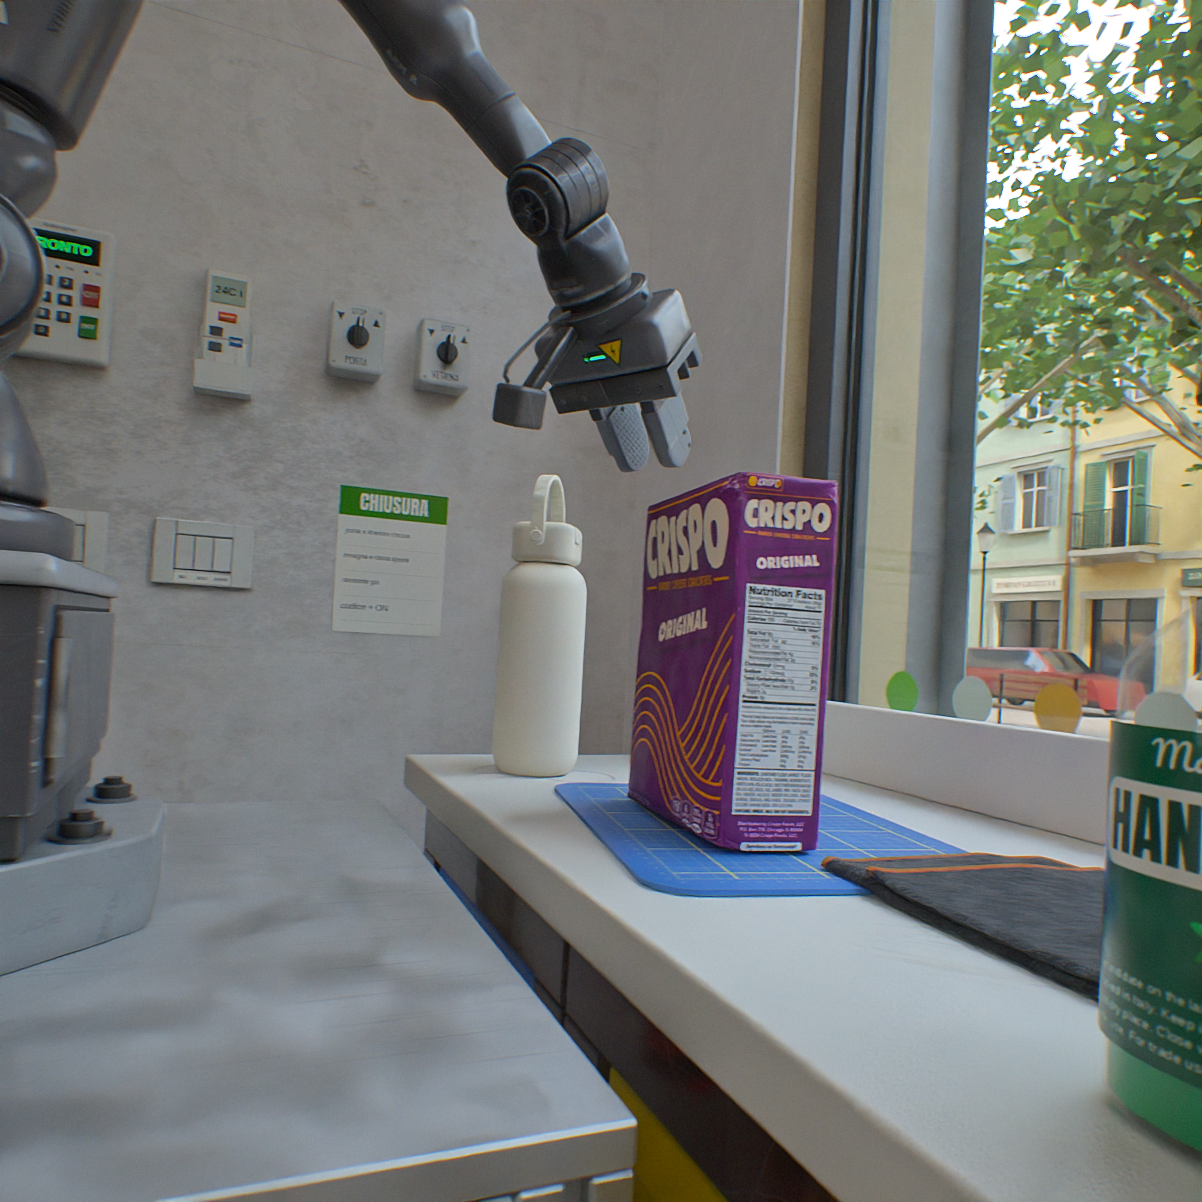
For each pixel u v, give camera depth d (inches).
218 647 45.47
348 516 47.90
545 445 52.39
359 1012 13.83
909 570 43.67
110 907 16.23
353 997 14.37
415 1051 12.65
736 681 19.16
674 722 21.56
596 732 53.65
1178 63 305.53
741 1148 12.41
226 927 17.32
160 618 44.41
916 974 12.96
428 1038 13.07
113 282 43.34
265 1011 13.68
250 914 18.16
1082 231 329.30
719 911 15.52
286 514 46.74
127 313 43.86
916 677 46.05
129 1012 13.38
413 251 49.37
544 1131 10.78
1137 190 299.68
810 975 12.68
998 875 17.47
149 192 44.25
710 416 46.66
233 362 44.76
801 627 19.59
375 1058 12.38
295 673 46.91
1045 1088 9.68
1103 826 23.10
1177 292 374.85
